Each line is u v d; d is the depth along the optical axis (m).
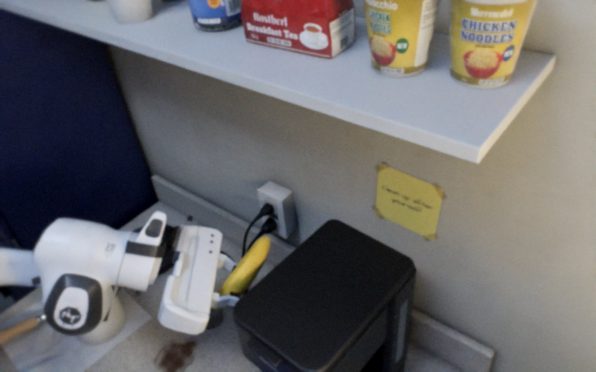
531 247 0.744
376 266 0.789
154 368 1.051
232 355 1.059
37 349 1.111
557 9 0.546
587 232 0.672
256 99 0.964
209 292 0.785
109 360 1.075
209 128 1.129
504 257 0.788
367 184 0.897
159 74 1.137
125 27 0.756
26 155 1.137
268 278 0.786
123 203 1.408
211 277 0.808
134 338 1.113
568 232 0.690
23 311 1.199
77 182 1.267
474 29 0.482
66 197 1.257
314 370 0.660
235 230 1.276
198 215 1.367
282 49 0.643
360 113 0.512
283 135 0.972
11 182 1.131
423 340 1.016
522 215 0.723
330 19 0.582
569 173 0.642
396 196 0.865
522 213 0.721
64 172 1.228
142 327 1.135
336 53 0.615
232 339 1.090
